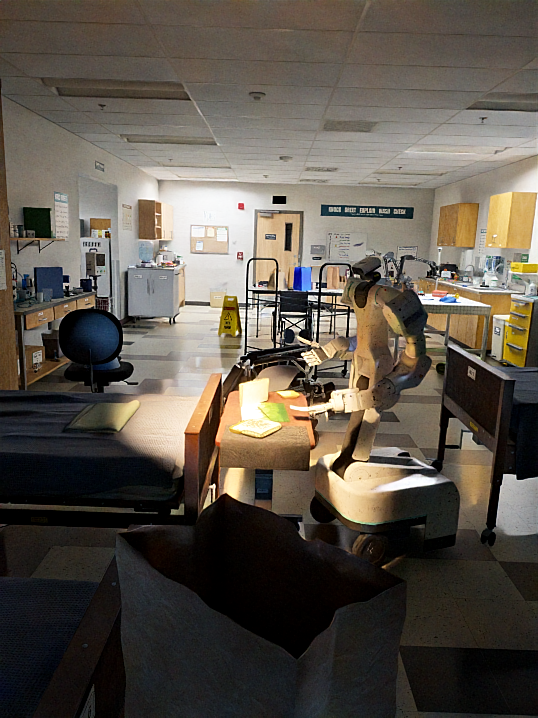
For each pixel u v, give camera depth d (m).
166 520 2.064
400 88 4.498
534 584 2.537
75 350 3.787
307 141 7.003
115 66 4.167
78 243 7.304
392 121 5.698
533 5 2.890
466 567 2.654
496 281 8.278
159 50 3.781
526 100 4.780
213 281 12.577
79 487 2.034
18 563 2.565
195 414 2.195
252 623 0.698
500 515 3.184
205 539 0.680
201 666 0.516
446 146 7.134
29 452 2.067
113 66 4.169
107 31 3.462
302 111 5.400
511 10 2.959
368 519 2.546
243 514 0.687
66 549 2.692
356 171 9.712
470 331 7.986
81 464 2.029
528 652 2.107
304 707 0.446
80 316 3.760
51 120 6.233
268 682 0.449
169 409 2.646
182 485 2.213
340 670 0.514
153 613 0.563
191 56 3.883
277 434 2.219
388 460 2.900
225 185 12.155
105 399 2.782
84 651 0.856
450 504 2.689
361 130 6.279
